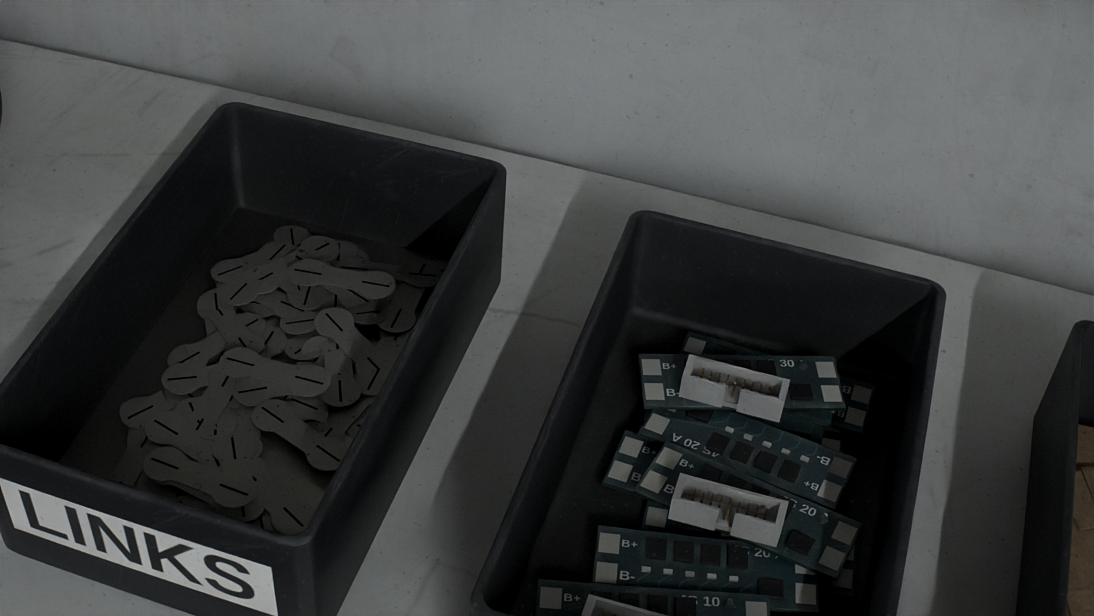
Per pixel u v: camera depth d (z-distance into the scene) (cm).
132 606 38.5
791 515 40.1
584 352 40.4
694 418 43.0
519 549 37.9
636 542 39.6
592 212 51.6
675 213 51.8
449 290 41.7
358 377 44.0
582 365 40.7
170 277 46.0
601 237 50.6
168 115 54.5
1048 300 49.6
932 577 40.6
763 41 48.9
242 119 47.2
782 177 52.4
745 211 52.1
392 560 40.2
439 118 55.5
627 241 43.8
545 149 55.0
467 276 43.4
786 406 43.1
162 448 40.5
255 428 42.3
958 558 41.2
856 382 45.0
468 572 40.1
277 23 54.7
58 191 51.0
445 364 43.5
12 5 58.2
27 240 49.0
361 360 44.5
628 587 38.1
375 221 48.5
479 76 53.6
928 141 49.4
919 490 43.0
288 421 42.4
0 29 59.4
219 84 57.7
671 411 43.2
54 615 38.1
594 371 43.5
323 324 45.3
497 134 55.2
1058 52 45.5
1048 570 36.7
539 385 45.4
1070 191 48.9
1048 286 50.1
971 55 46.7
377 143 46.1
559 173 53.1
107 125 53.9
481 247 44.3
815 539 39.5
